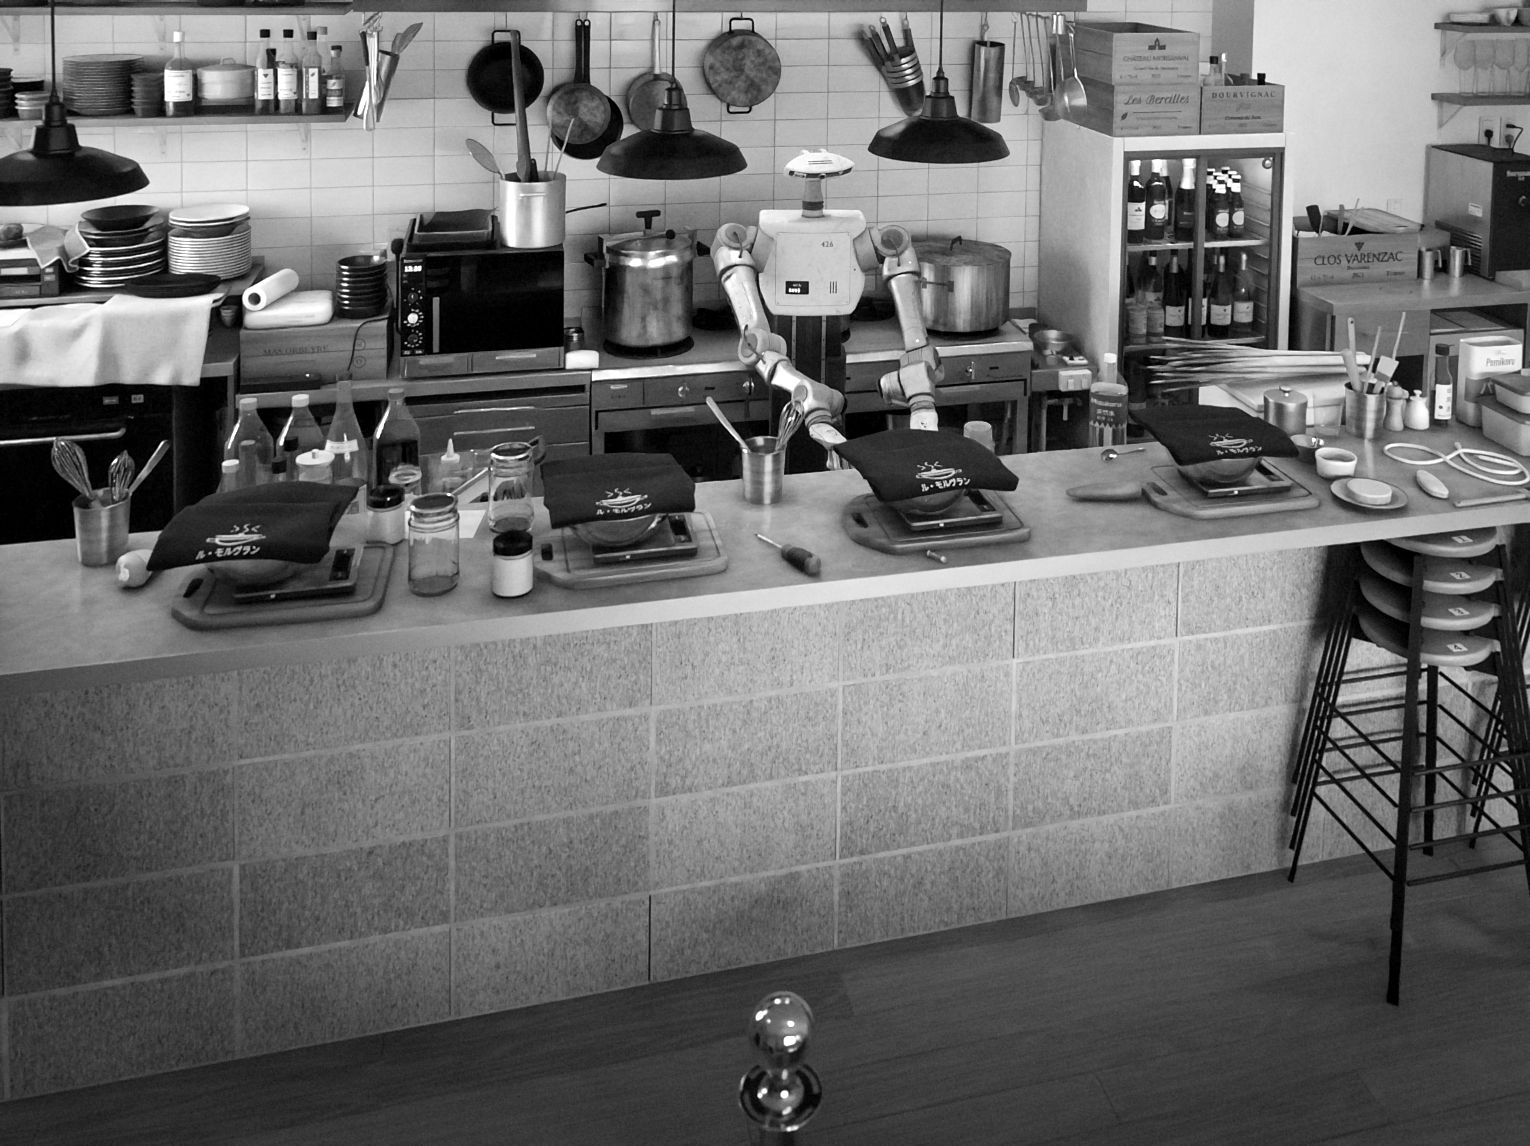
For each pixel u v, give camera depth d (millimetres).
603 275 4497
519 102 4459
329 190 4626
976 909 3035
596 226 4866
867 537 2692
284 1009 2663
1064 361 4795
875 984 2861
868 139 5107
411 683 2686
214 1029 2631
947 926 3019
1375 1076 2654
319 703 2644
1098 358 4774
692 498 2561
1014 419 4736
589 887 2804
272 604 2390
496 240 4274
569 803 2783
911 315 3808
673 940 2858
